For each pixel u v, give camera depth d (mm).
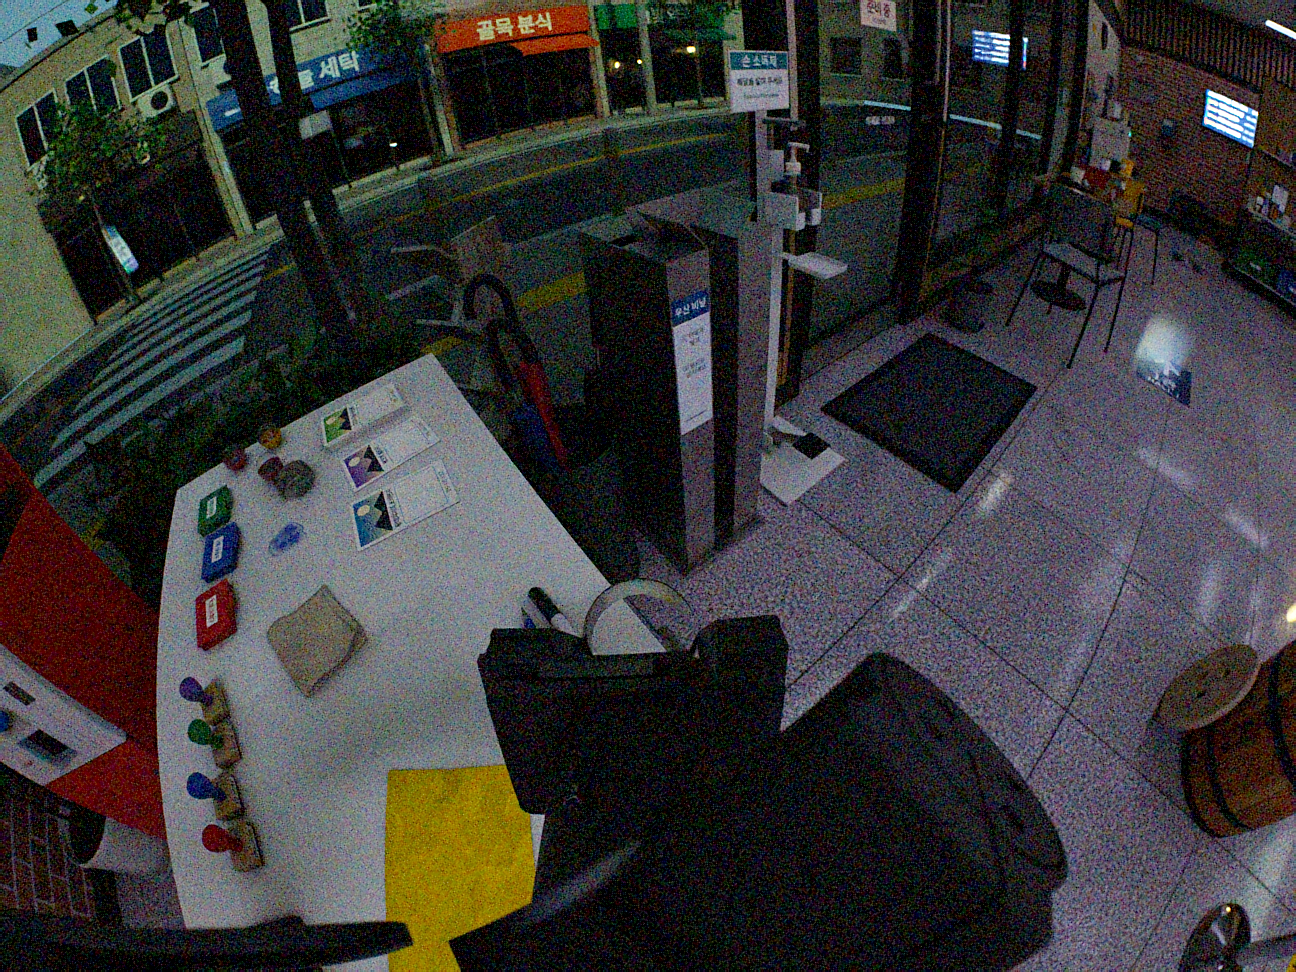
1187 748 603
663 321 863
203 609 483
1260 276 2284
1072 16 2073
